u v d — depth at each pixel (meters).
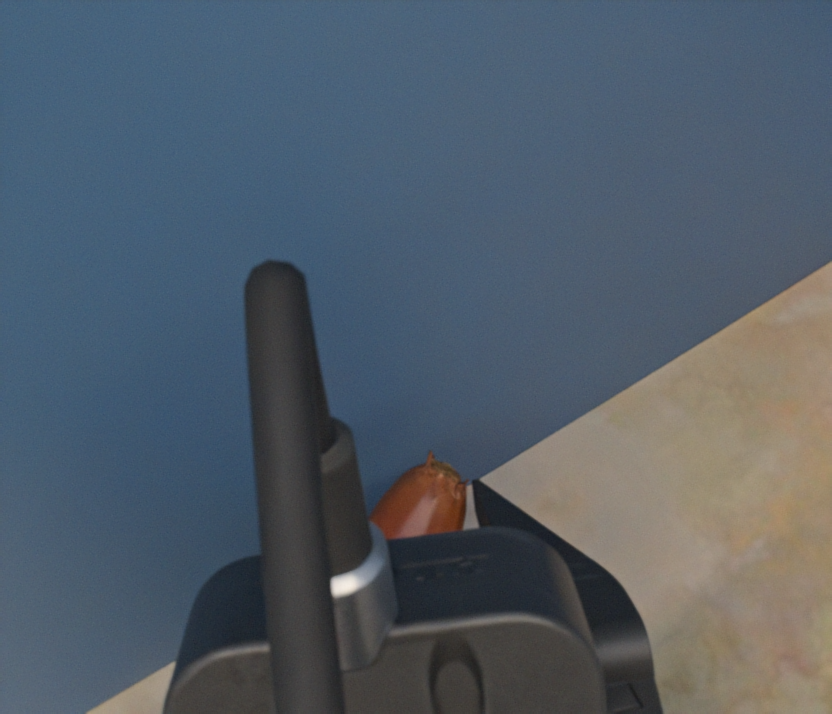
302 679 0.098
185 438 0.245
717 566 0.385
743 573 0.384
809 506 0.393
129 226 0.176
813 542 0.388
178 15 0.146
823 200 0.359
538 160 0.233
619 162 0.254
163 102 0.158
